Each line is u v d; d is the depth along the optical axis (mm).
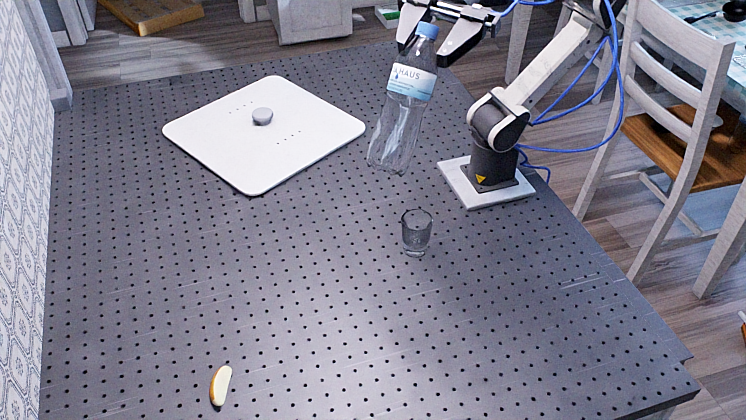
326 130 1348
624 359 951
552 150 1155
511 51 3026
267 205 1205
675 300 2120
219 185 1248
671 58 2041
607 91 3095
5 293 861
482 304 1028
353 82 1538
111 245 1125
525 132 2837
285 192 1233
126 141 1356
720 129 2070
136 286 1054
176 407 889
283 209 1197
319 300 1033
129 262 1094
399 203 1210
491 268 1087
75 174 1272
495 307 1023
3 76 1094
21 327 894
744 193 1838
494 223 1170
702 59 1603
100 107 1453
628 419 899
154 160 1307
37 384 906
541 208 1201
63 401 895
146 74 3200
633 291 1053
